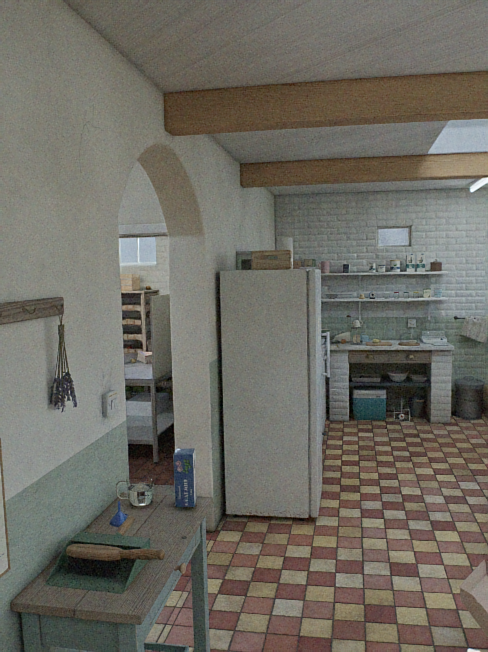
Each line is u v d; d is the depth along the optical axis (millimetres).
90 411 2048
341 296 6995
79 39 1959
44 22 1728
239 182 4832
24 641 1569
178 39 2192
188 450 2152
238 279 3906
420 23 2076
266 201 6382
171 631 2793
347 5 1926
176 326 3777
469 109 2625
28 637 1565
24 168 1631
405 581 3197
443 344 6399
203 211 3644
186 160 3267
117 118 2292
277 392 3934
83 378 1997
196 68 2521
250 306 3909
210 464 3830
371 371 7019
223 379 3990
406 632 2736
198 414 3809
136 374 5452
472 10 1965
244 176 4854
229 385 3987
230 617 2903
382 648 2625
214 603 3032
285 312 3873
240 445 4014
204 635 2234
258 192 5830
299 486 3970
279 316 3882
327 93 2727
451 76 2625
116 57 2277
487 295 6703
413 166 4615
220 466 4079
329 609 2951
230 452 4032
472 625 2768
